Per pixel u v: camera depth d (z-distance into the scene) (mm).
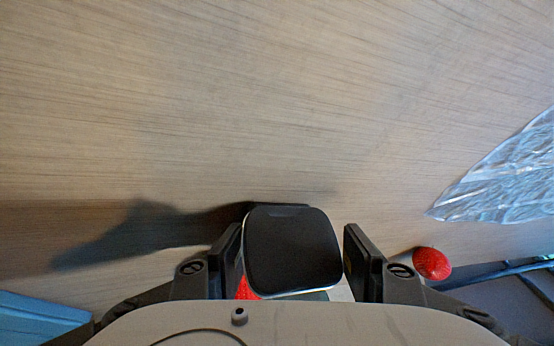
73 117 80
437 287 777
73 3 61
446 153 153
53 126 81
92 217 116
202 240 158
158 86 79
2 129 78
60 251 130
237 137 102
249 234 114
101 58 70
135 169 101
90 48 67
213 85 83
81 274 151
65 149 87
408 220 224
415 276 76
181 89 81
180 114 88
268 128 103
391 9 79
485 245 380
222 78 82
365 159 136
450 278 837
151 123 88
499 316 757
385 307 53
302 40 79
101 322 66
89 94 76
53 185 98
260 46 77
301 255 118
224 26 71
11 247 118
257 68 82
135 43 69
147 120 86
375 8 78
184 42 71
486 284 830
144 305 72
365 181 154
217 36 72
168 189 115
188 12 66
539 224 351
